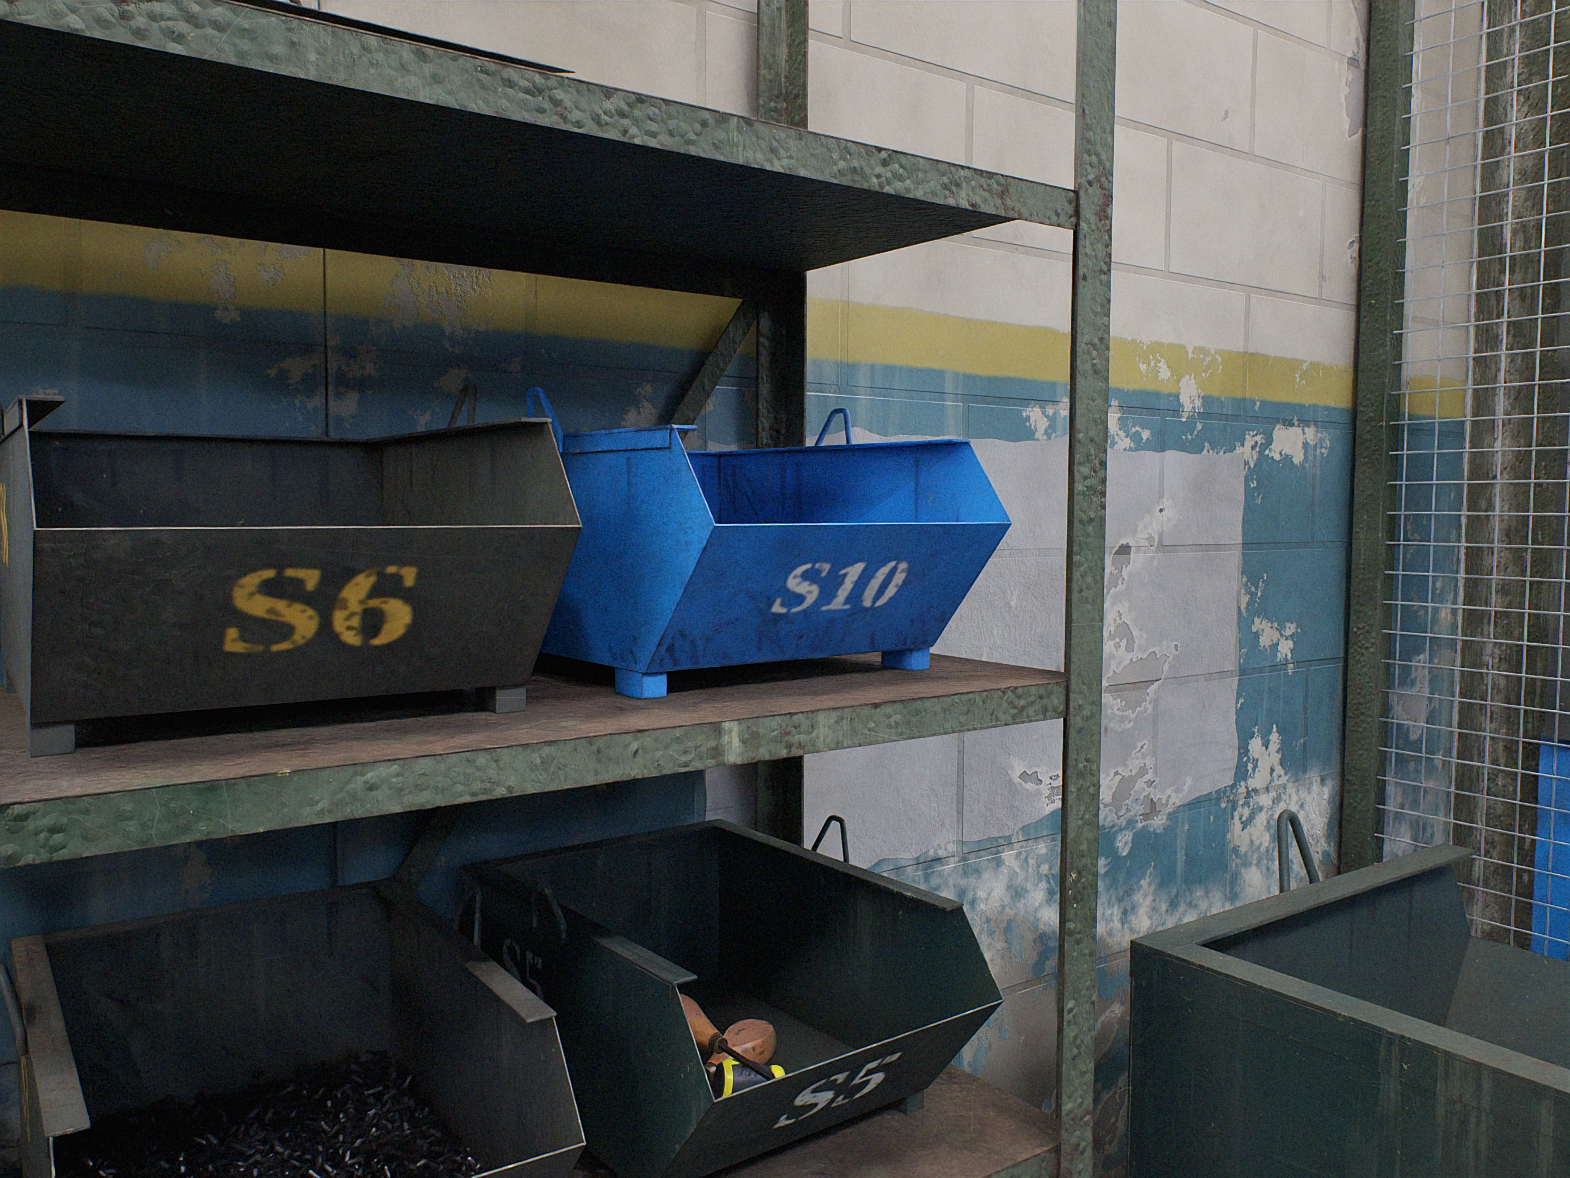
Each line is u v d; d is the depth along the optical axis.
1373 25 2.082
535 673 1.067
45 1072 0.758
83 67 0.735
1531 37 2.340
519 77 0.734
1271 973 1.359
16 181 0.969
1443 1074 1.173
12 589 0.814
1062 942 1.106
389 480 1.111
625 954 0.961
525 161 0.933
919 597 1.035
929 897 1.104
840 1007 1.222
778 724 0.872
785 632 0.975
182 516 1.037
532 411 1.028
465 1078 0.999
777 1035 1.237
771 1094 0.922
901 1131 1.093
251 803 0.669
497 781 0.751
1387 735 2.155
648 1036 0.938
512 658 0.843
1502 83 2.357
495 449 0.900
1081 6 1.007
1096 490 1.046
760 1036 1.164
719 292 1.349
